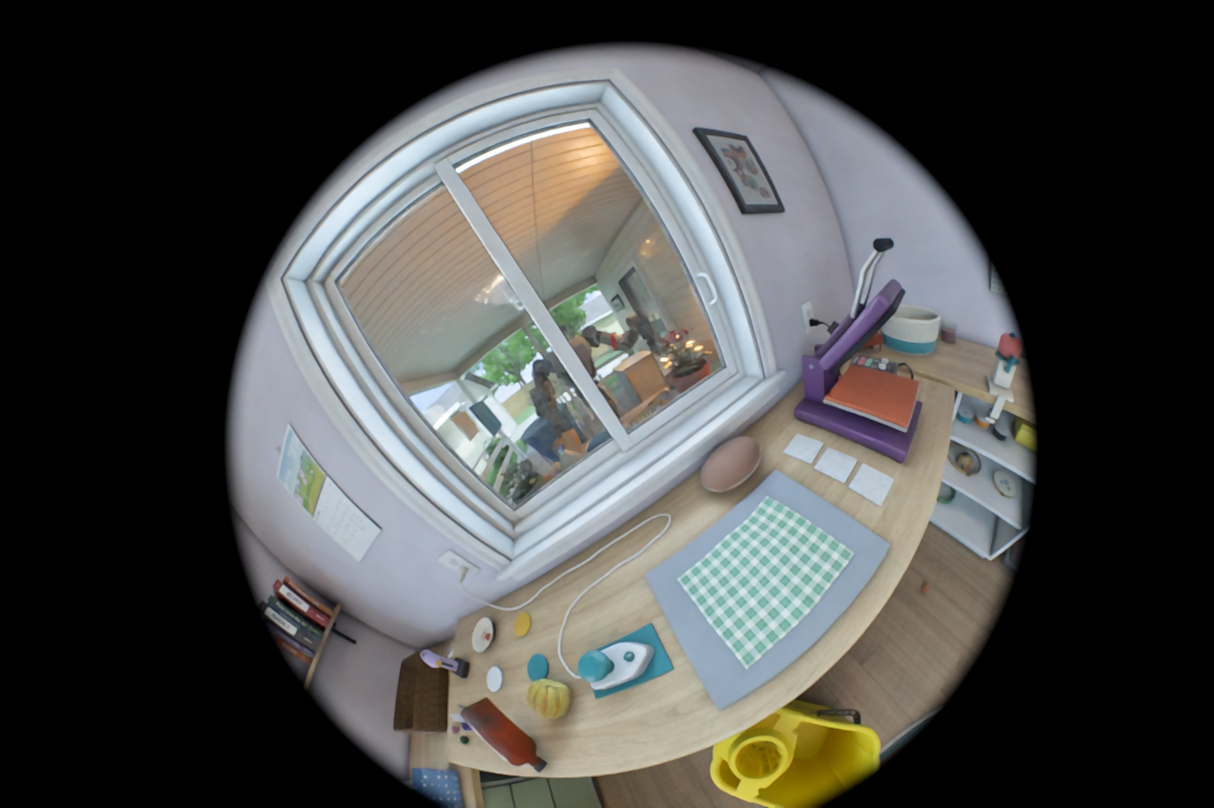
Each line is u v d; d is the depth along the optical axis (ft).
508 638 1.450
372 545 1.121
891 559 0.612
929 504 0.575
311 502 0.664
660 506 1.987
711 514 1.642
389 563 1.255
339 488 0.841
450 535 1.396
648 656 0.964
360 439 0.849
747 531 1.329
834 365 1.159
